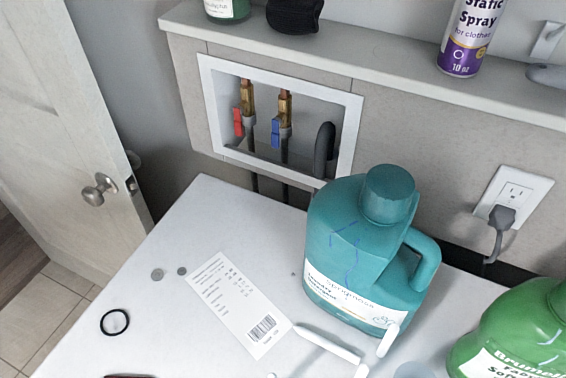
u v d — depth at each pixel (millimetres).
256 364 585
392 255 453
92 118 738
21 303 1679
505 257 664
